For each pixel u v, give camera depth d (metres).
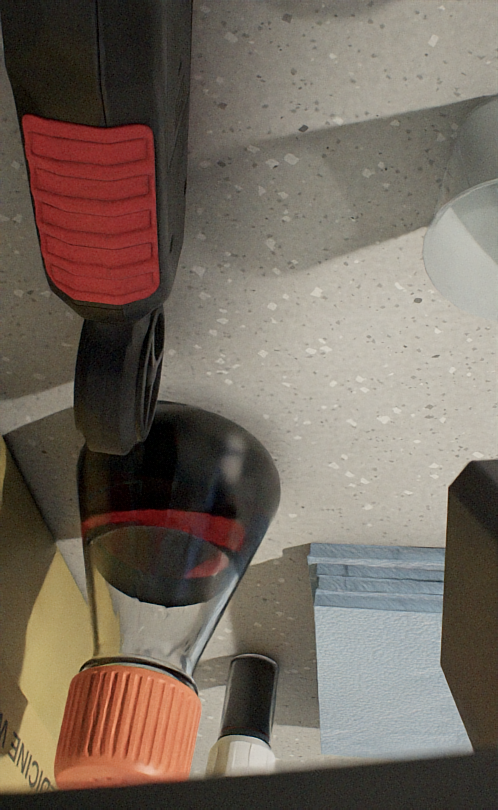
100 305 0.299
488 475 0.095
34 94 0.243
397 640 0.441
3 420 0.411
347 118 0.301
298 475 0.413
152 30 0.230
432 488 0.410
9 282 0.360
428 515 0.421
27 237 0.346
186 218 0.333
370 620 0.433
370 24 0.280
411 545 0.436
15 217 0.340
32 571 0.431
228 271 0.346
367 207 0.322
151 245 0.282
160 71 0.239
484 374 0.365
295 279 0.345
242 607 0.482
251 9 0.281
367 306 0.350
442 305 0.346
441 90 0.292
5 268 0.356
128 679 0.339
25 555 0.425
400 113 0.298
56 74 0.236
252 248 0.338
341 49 0.287
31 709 0.408
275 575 0.462
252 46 0.289
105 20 0.224
